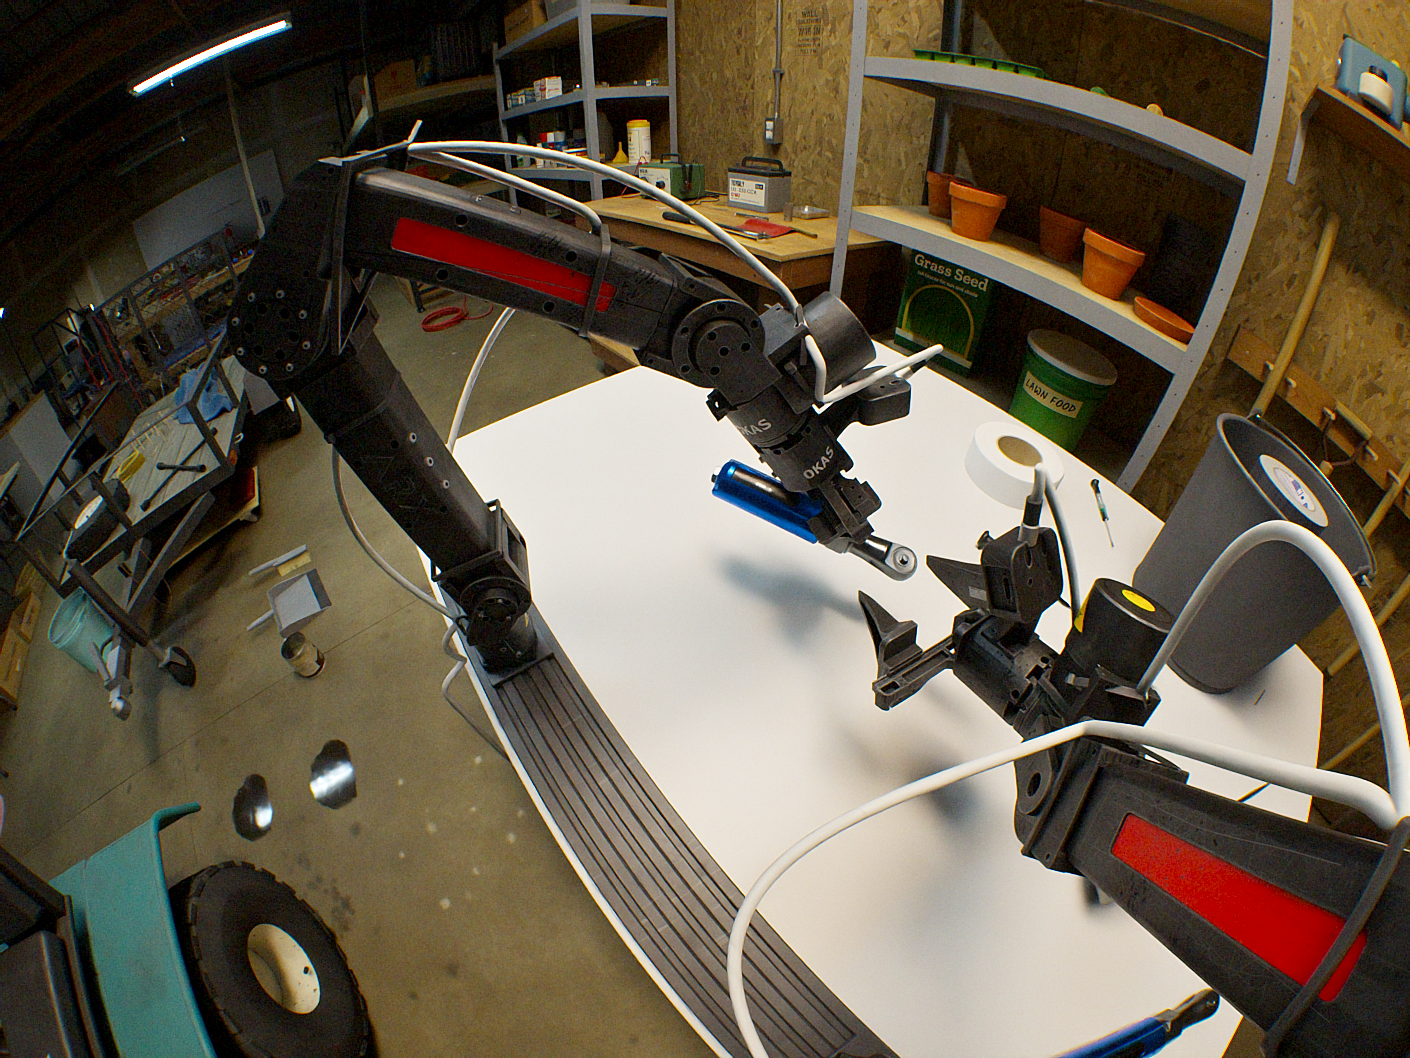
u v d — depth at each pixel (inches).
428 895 33.77
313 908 30.37
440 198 7.24
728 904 12.73
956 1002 10.31
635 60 69.56
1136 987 8.72
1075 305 29.14
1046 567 9.70
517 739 16.26
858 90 32.01
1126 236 33.18
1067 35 23.93
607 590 22.36
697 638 20.64
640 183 9.45
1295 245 17.98
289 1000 19.33
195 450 54.80
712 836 15.12
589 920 33.86
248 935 18.82
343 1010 21.29
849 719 18.00
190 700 43.35
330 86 153.00
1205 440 35.52
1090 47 23.10
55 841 20.95
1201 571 15.60
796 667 19.64
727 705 18.56
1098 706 7.86
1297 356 22.70
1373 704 19.66
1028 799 7.58
